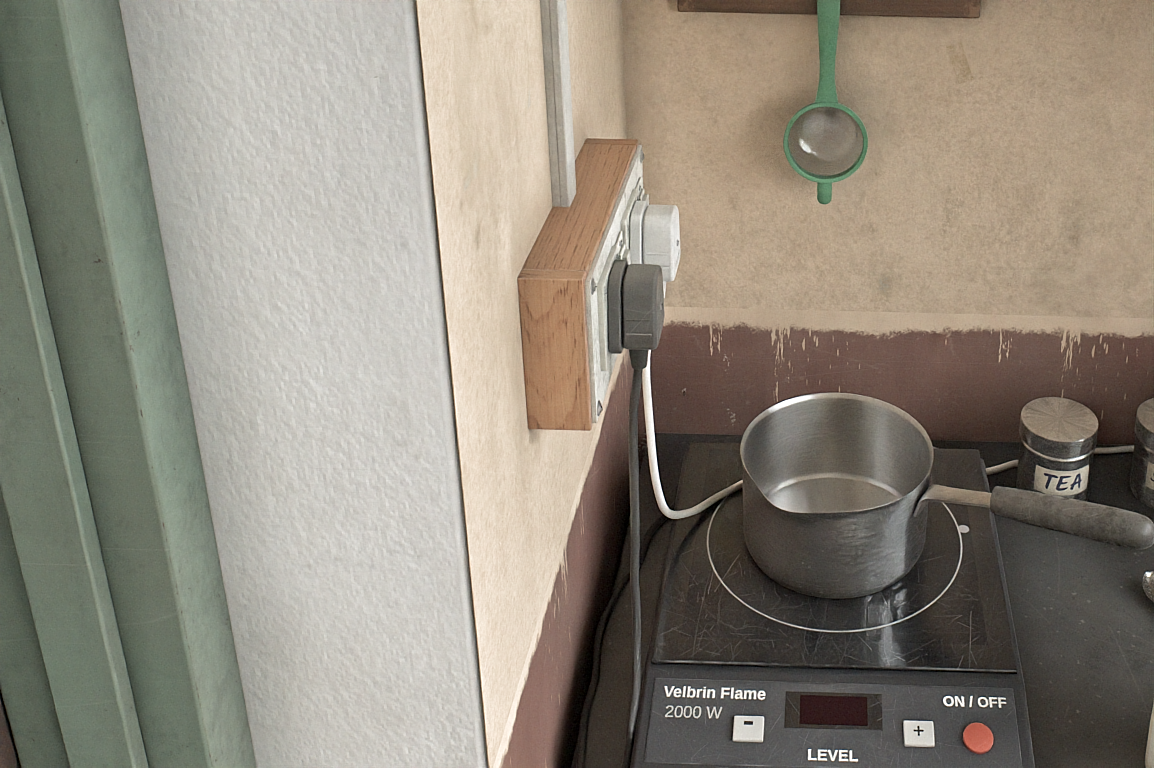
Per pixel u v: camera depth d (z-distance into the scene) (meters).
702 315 1.288
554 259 0.817
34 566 0.636
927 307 1.279
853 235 1.253
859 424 1.136
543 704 0.900
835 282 1.271
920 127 1.212
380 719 0.742
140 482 0.632
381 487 0.684
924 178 1.230
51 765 0.699
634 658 0.931
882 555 1.007
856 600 1.016
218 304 0.647
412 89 0.604
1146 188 1.229
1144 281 1.264
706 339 1.297
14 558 0.650
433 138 0.618
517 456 0.806
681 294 1.280
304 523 0.694
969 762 0.893
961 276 1.266
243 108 0.609
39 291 0.589
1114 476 1.276
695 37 1.185
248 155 0.618
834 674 0.948
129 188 0.601
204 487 0.681
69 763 0.682
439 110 0.627
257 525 0.695
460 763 0.752
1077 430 1.205
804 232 1.253
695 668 0.951
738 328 1.292
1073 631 1.075
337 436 0.673
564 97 0.866
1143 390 1.308
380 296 0.643
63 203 0.579
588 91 1.019
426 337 0.651
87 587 0.640
